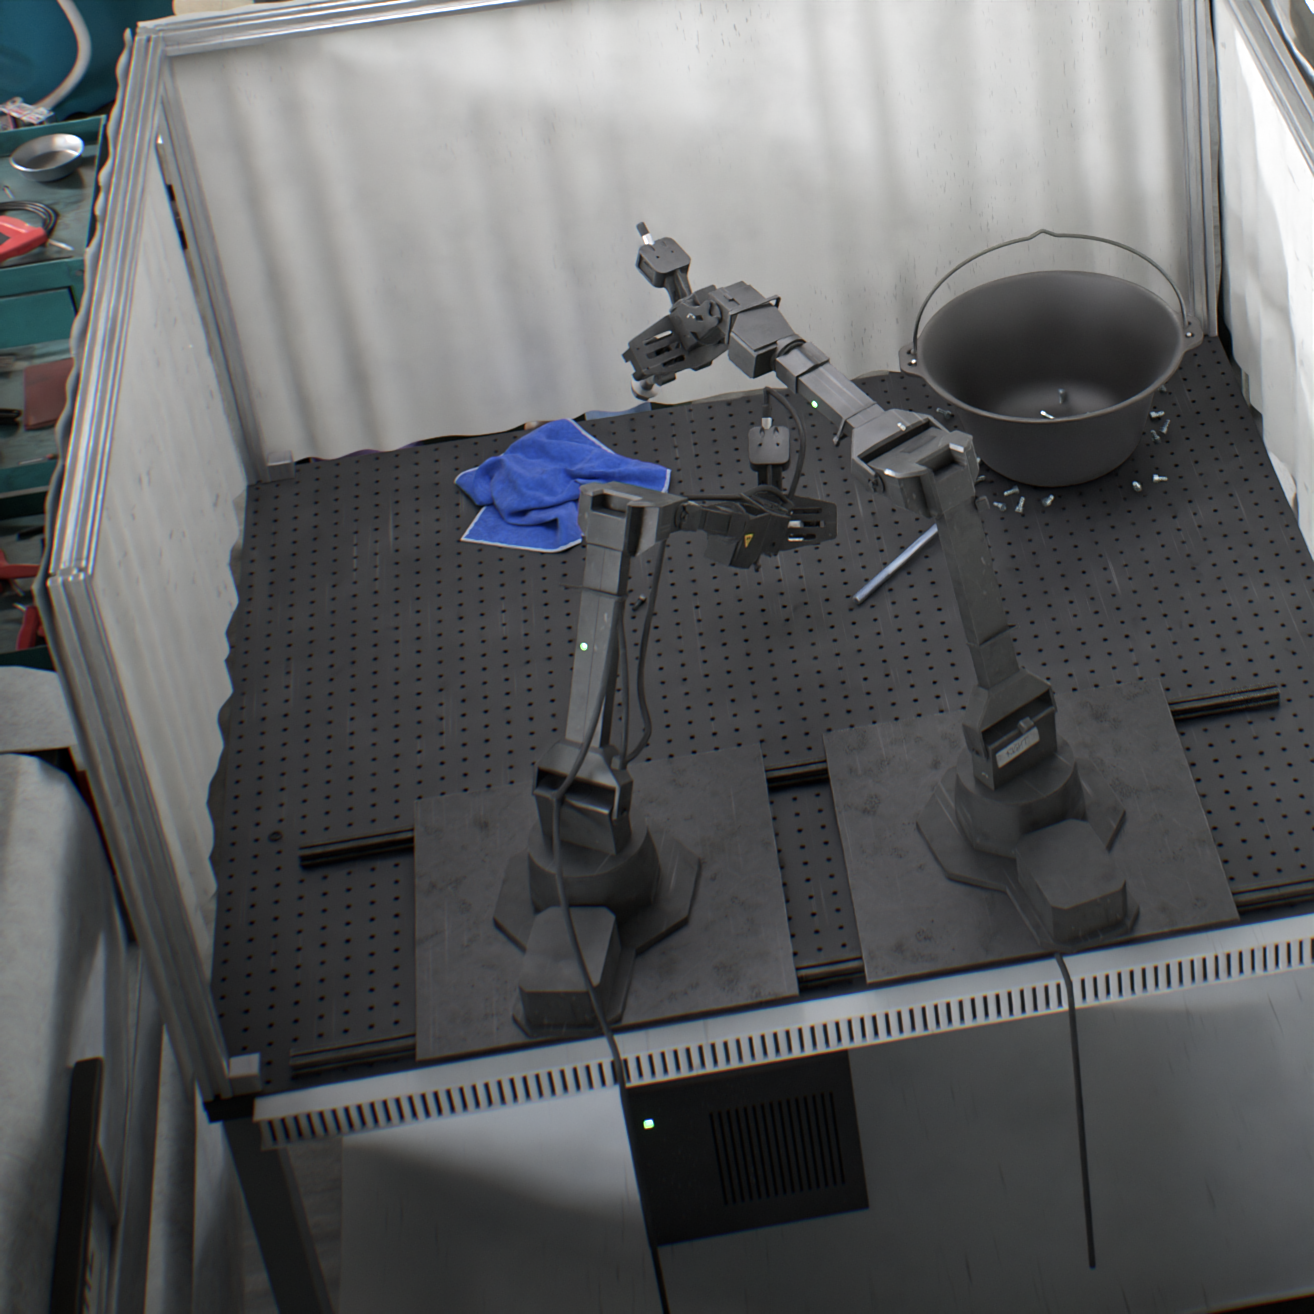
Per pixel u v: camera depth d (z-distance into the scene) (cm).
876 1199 361.4
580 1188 366.3
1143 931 302.9
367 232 373.7
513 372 387.6
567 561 366.3
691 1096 345.9
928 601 354.4
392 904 318.2
